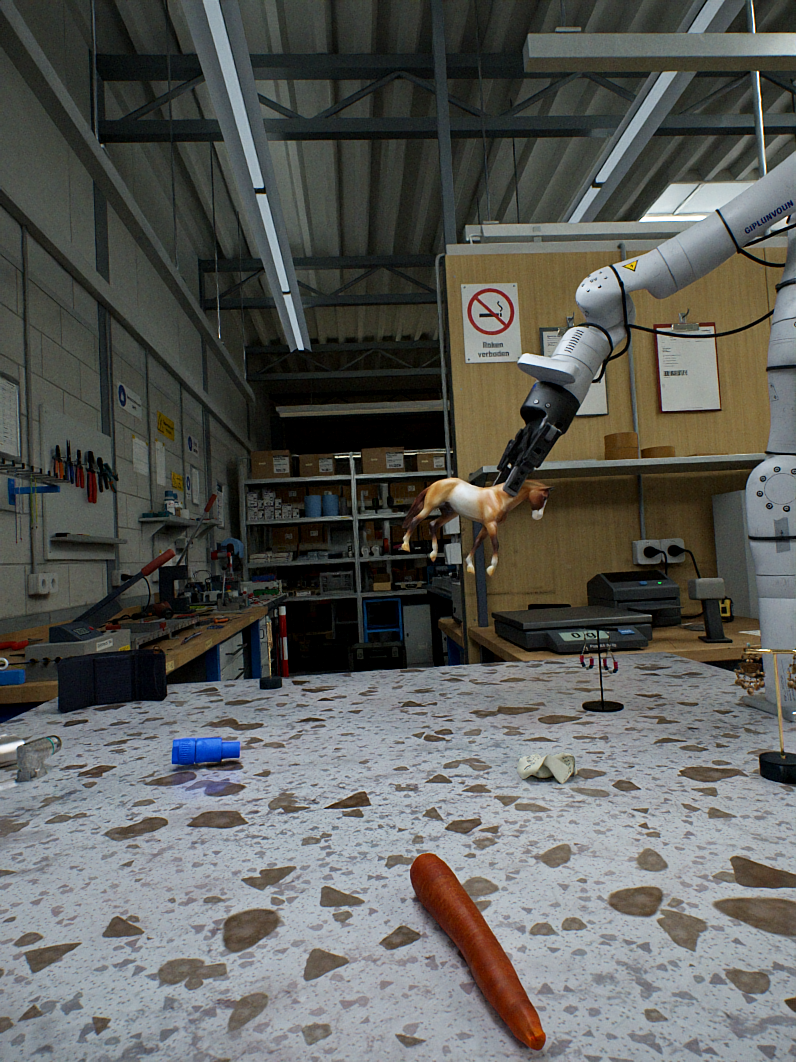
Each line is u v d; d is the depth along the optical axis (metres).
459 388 2.303
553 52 1.825
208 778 0.741
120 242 3.958
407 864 0.508
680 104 4.457
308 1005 0.352
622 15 3.670
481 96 2.928
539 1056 0.308
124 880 0.507
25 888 0.502
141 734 0.957
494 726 0.895
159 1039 0.333
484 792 0.651
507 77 3.876
